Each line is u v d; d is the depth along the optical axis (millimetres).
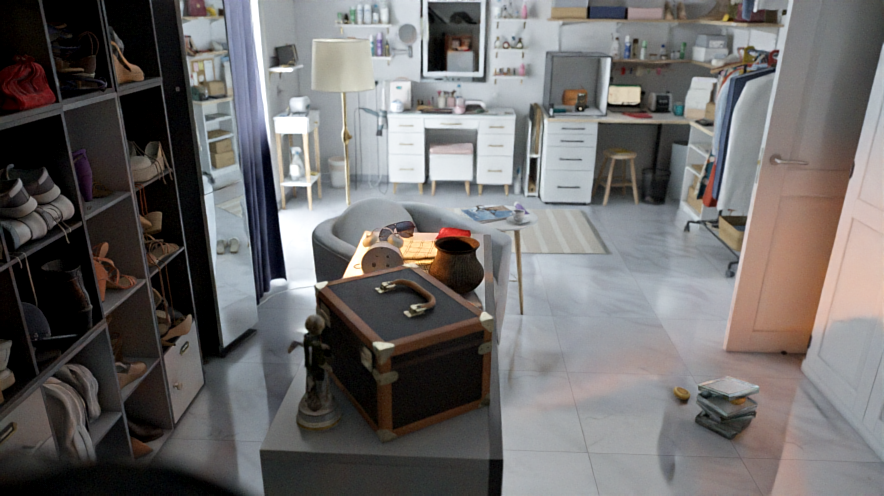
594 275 4296
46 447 1832
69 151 1908
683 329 3594
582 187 5707
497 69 5976
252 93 3557
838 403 2878
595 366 3220
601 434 2713
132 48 2476
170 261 2797
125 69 2300
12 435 1691
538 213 5532
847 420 2809
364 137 6302
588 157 5608
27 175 1884
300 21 5934
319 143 6343
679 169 5908
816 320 3048
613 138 6205
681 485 2430
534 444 2648
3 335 1745
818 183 3018
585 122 5499
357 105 6192
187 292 2849
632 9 5574
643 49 5740
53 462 245
